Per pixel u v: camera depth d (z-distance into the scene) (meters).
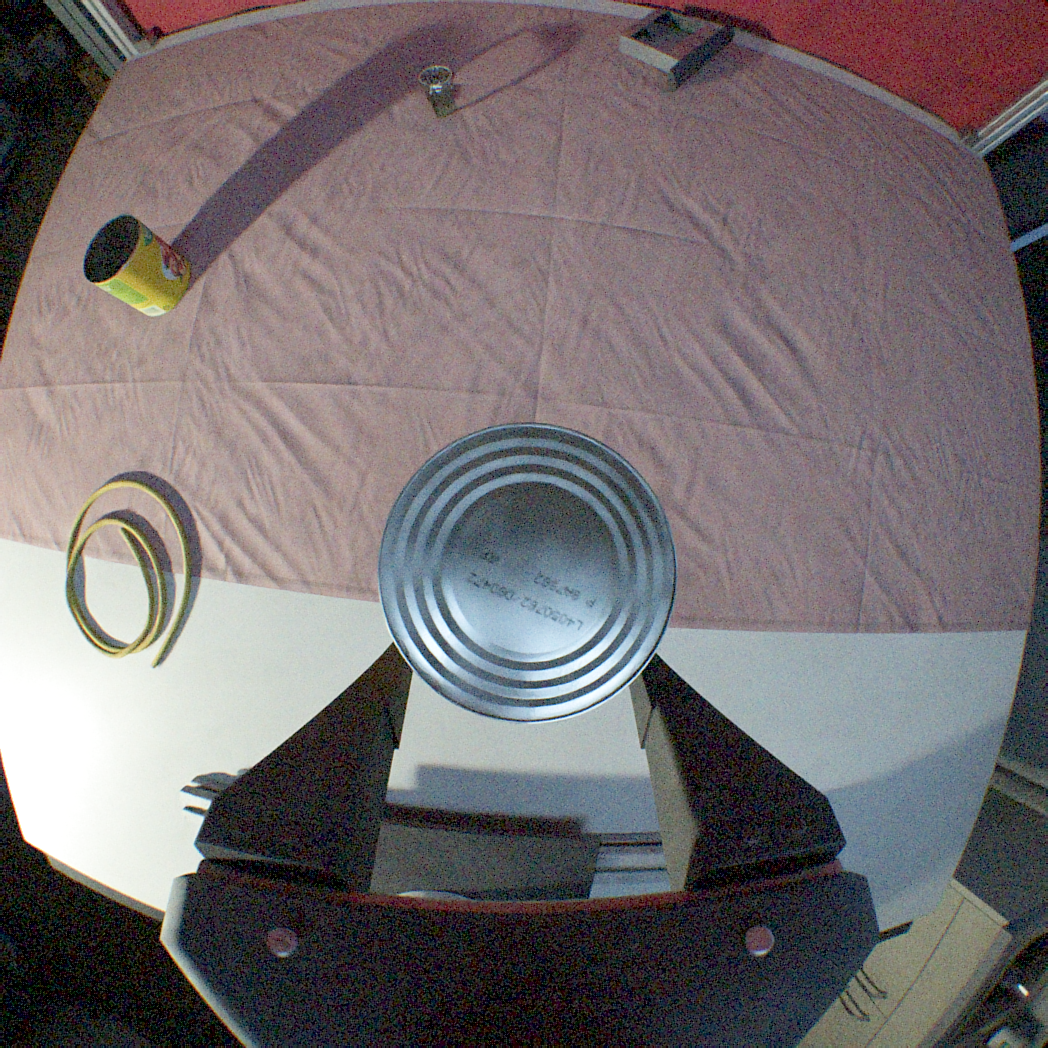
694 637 0.462
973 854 0.717
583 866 0.414
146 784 0.442
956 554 0.474
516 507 0.128
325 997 0.054
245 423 0.444
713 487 0.461
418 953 0.063
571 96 0.453
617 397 0.457
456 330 0.451
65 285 0.431
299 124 0.442
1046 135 0.732
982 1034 0.432
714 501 0.461
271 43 0.437
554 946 0.065
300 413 0.446
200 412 0.442
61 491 0.435
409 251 0.449
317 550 0.448
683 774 0.100
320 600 0.449
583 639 0.126
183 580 0.443
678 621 0.461
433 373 0.451
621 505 0.131
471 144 0.450
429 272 0.450
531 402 0.454
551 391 0.455
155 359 0.439
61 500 0.435
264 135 0.440
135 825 0.441
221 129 0.437
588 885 0.414
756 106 0.462
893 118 0.471
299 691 0.449
